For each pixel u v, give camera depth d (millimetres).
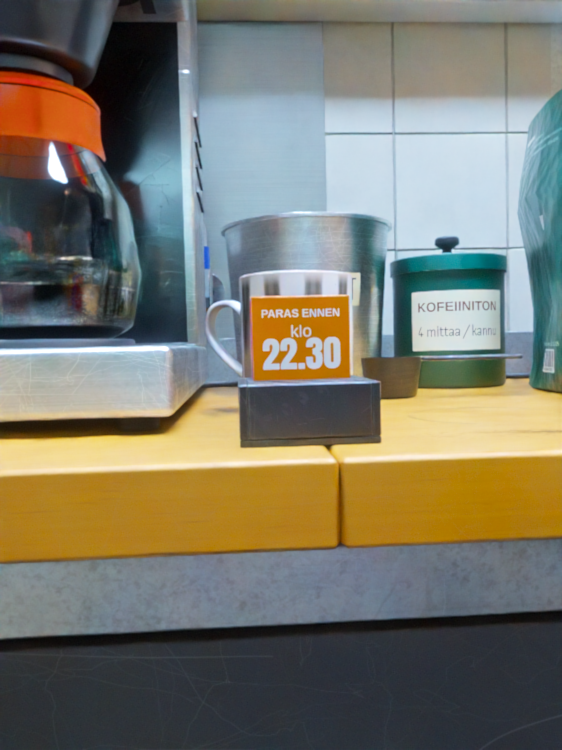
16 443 353
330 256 618
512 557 299
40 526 275
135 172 600
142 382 369
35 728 289
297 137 854
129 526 278
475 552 298
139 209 602
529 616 308
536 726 304
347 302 350
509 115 873
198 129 666
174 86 599
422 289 686
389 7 818
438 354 681
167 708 293
